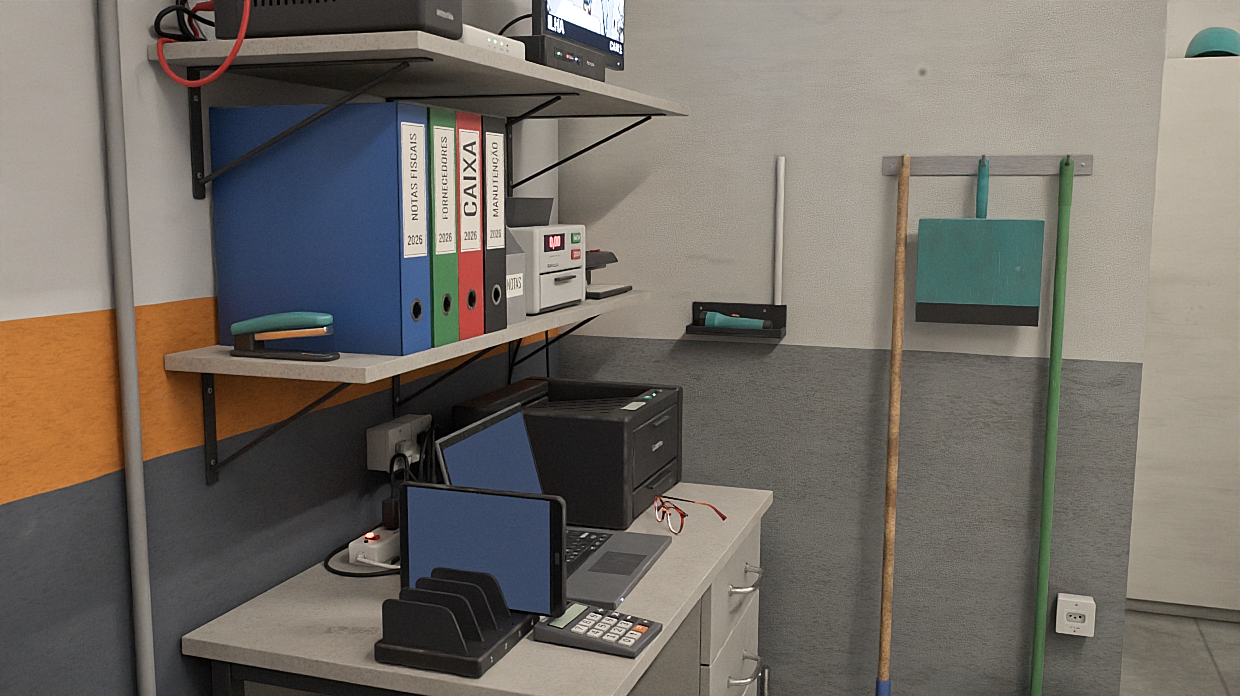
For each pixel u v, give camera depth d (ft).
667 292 8.543
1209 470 11.319
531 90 5.779
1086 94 7.401
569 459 6.400
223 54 4.395
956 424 7.956
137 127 4.485
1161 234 11.185
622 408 6.596
